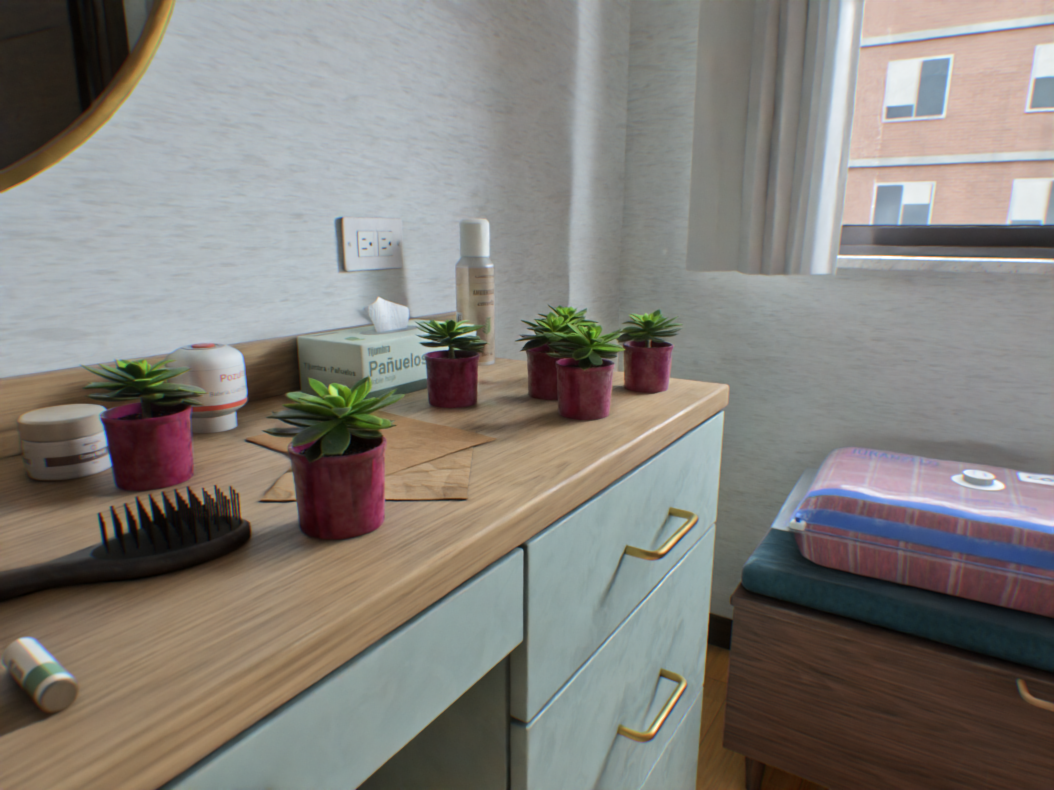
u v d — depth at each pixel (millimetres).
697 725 1042
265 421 745
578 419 756
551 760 621
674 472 799
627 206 1638
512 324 1312
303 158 866
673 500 810
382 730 415
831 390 1479
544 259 1378
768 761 1210
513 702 576
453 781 632
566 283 1465
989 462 1351
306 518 463
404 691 428
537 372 840
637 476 705
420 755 650
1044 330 1263
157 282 732
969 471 1131
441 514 503
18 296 627
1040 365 1277
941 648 1024
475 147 1148
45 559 432
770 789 1289
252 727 337
